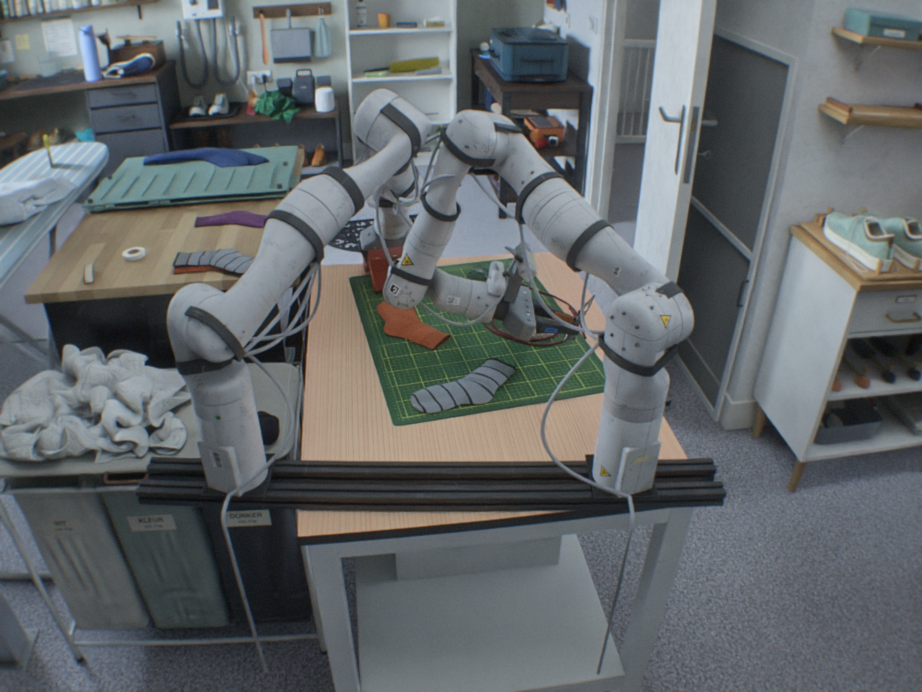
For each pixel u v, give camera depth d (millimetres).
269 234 1008
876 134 1966
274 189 1977
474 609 1605
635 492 1118
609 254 1042
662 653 1749
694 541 2067
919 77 1878
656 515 1190
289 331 1137
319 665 1731
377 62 4637
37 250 3803
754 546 2041
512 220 4050
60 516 1457
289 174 2079
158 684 1662
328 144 4884
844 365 2134
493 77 3859
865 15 1656
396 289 1321
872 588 1879
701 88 1920
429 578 1681
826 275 1936
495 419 1336
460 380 1422
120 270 1640
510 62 3681
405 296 1326
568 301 1707
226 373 1036
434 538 1147
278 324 1699
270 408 1534
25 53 4294
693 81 1913
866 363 2142
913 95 1908
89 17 4244
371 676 1457
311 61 4599
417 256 1293
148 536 1513
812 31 1786
